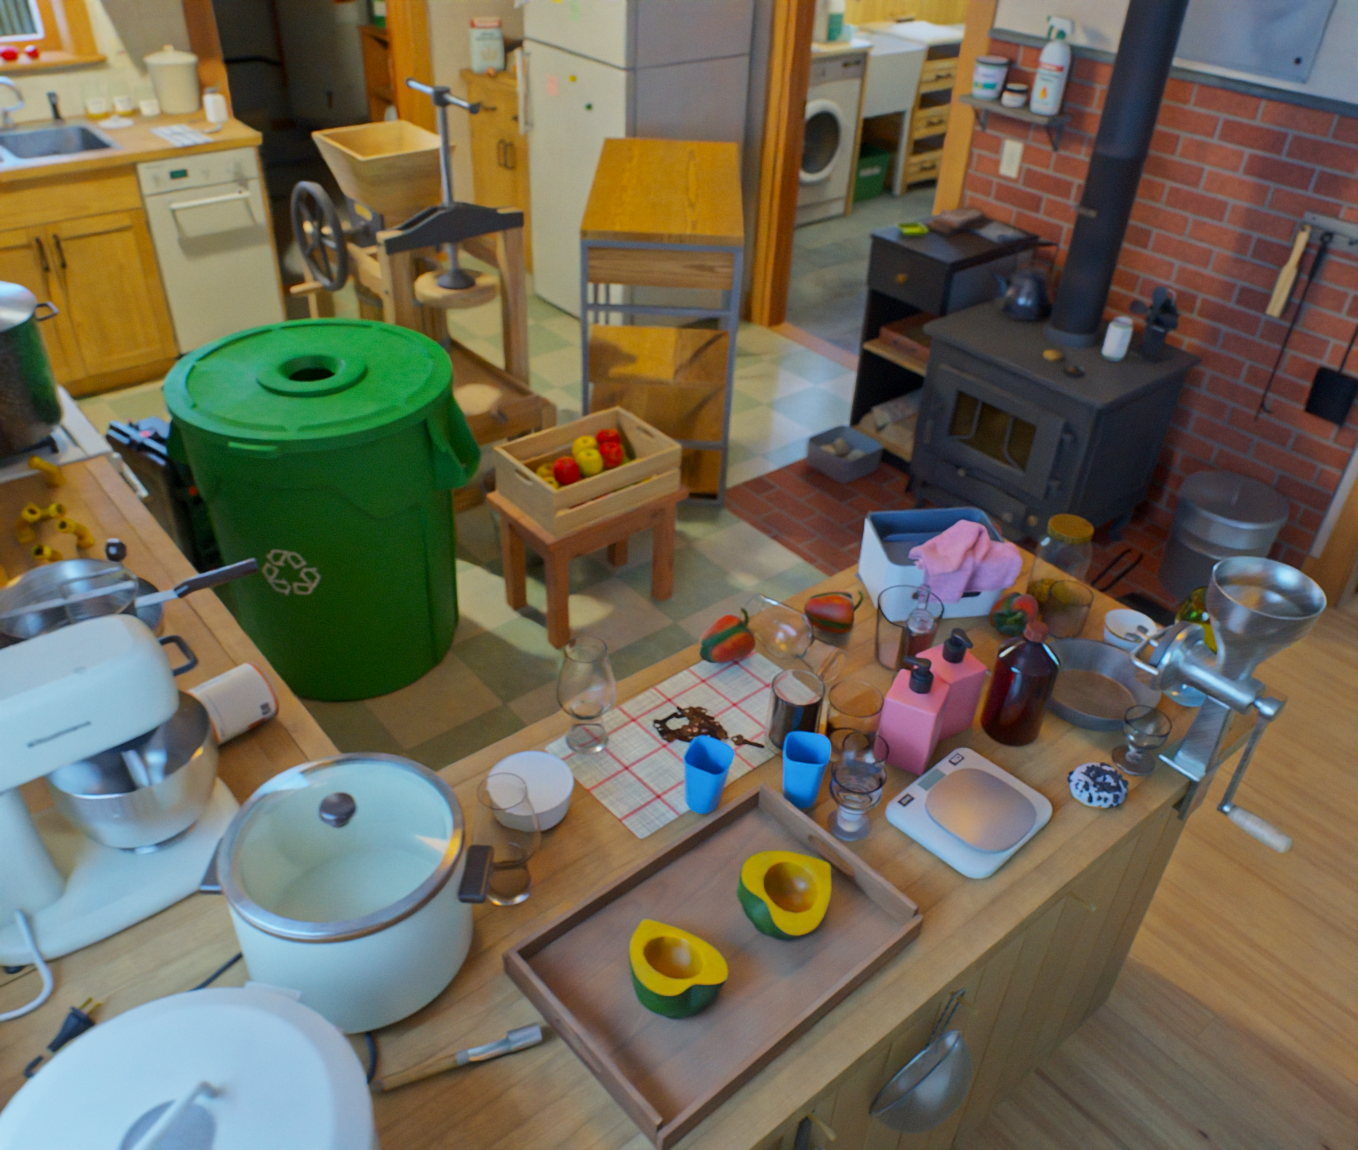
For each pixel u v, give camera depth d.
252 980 1.317
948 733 1.744
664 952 1.377
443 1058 1.268
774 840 1.562
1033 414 3.395
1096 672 1.894
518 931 1.432
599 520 3.141
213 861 1.315
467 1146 1.207
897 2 7.003
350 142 3.582
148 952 1.385
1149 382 3.336
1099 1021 2.382
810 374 4.898
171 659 1.830
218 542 3.021
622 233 3.396
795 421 4.536
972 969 1.438
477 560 3.659
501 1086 1.263
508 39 5.482
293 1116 0.998
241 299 4.607
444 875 1.251
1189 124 3.431
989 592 1.972
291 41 6.842
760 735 1.739
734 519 3.923
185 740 1.536
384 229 3.513
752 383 4.802
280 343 2.945
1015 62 3.803
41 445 2.331
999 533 2.121
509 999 1.353
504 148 5.304
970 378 3.544
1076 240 3.383
